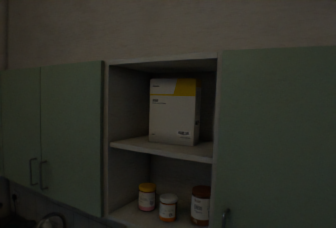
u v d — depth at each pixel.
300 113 0.546
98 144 0.884
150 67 0.909
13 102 1.187
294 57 0.544
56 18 1.494
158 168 1.138
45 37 1.564
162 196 0.897
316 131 0.531
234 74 0.619
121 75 0.928
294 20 0.828
